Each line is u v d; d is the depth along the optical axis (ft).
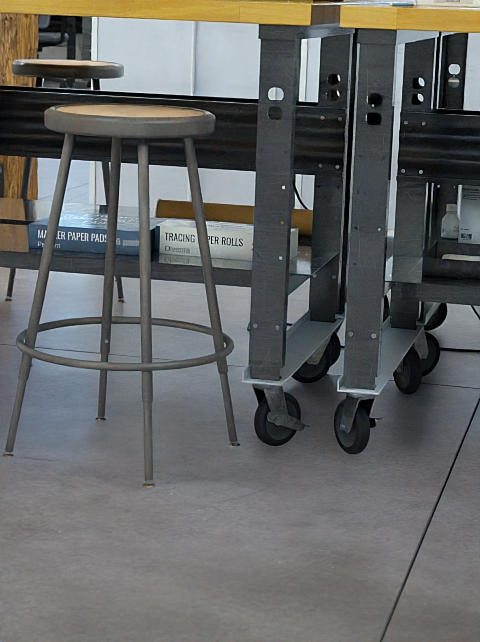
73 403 12.648
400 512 10.310
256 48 20.026
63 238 12.823
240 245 12.669
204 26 20.131
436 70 13.193
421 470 11.224
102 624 8.355
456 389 13.533
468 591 8.999
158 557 9.352
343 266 13.704
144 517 10.036
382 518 10.181
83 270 12.614
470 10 10.474
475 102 19.507
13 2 11.208
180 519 10.023
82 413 12.369
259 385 11.435
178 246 12.813
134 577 9.026
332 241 13.311
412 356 13.131
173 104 13.392
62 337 14.937
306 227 13.916
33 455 11.244
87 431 11.885
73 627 8.303
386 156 10.904
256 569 9.217
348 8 10.657
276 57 10.953
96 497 10.387
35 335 11.034
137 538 9.656
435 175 12.981
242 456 11.401
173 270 12.435
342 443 11.582
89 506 10.206
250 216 14.012
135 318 11.955
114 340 14.892
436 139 12.896
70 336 14.991
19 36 21.611
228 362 14.195
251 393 13.155
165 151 13.488
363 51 10.803
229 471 11.041
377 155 10.917
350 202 13.626
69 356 14.203
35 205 15.290
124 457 11.275
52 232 10.908
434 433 12.170
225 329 15.535
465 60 15.232
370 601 8.800
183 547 9.531
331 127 13.082
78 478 10.766
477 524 10.133
